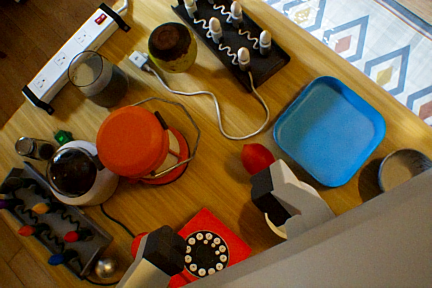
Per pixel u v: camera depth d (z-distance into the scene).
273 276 0.067
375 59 1.316
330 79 0.566
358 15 1.364
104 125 0.436
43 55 1.552
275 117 0.582
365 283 0.053
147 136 0.423
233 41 0.615
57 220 0.597
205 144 0.590
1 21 1.636
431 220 0.052
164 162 0.480
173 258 0.132
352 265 0.057
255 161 0.516
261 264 0.073
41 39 1.572
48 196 0.602
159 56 0.521
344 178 0.542
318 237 0.067
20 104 1.516
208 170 0.581
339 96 0.572
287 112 0.572
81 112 0.637
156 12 0.657
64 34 1.556
